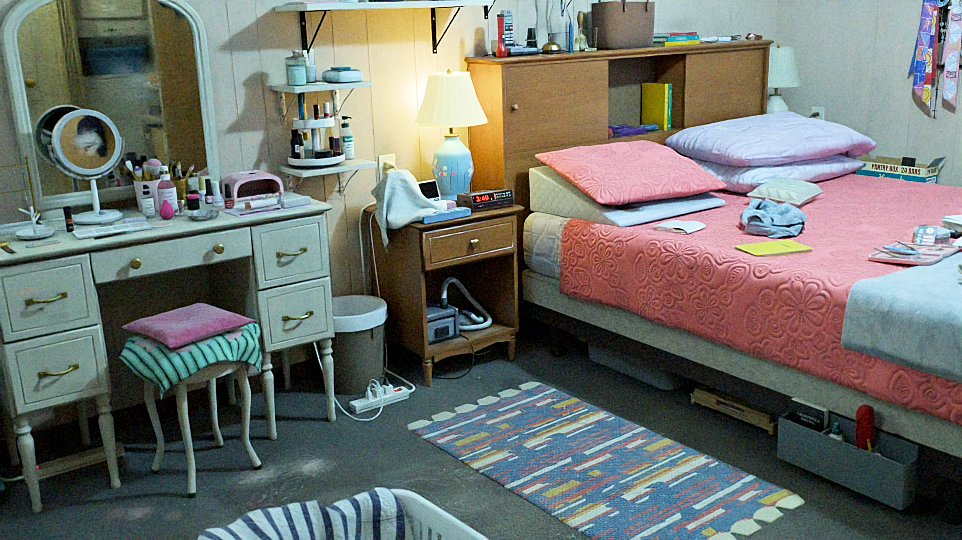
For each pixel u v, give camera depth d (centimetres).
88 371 252.1
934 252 267.6
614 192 318.4
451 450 281.6
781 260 269.6
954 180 404.1
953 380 217.9
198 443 293.2
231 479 269.3
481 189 363.4
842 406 249.5
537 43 375.7
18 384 242.1
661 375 327.6
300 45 315.3
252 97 308.9
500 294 353.2
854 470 242.3
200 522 246.6
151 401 267.9
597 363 348.1
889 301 229.4
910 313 224.4
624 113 410.1
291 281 283.2
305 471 272.5
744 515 239.9
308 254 284.8
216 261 267.7
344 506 200.8
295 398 325.6
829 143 372.7
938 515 237.5
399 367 351.1
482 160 359.2
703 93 409.1
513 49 344.3
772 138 364.4
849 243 286.9
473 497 254.4
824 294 245.8
